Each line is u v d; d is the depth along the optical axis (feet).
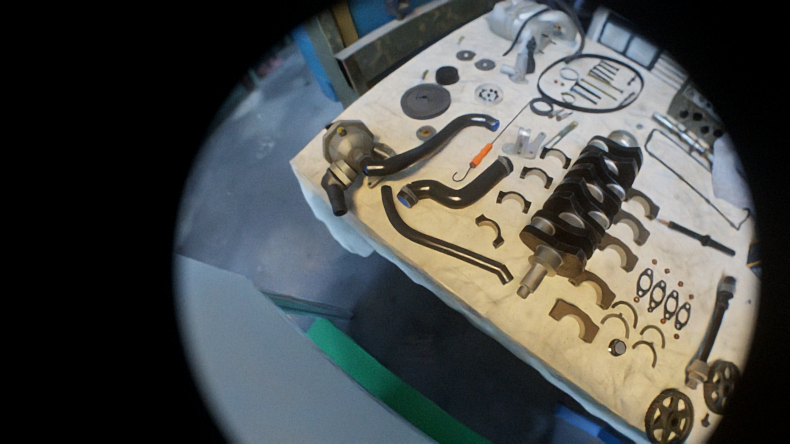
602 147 1.662
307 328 4.094
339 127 1.523
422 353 4.001
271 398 0.981
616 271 1.704
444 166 1.930
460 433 2.993
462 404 3.791
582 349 1.569
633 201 1.856
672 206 1.850
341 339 3.305
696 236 1.684
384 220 1.811
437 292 2.472
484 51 2.351
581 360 1.550
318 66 3.864
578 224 1.491
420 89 2.107
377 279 4.321
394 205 1.776
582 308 1.639
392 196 1.810
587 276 1.622
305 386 1.281
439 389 3.853
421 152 1.710
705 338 1.561
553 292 1.669
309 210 4.696
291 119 5.421
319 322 3.363
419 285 4.292
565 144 1.994
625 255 1.666
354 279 4.323
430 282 2.052
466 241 1.765
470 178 1.899
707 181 1.933
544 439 3.625
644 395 1.475
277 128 5.360
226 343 1.046
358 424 1.306
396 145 1.993
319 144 2.020
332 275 4.343
